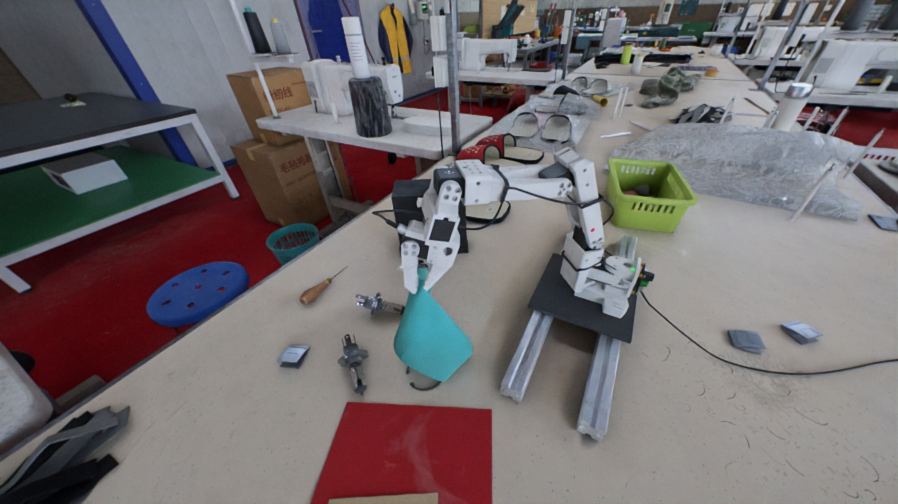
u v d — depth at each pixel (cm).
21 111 223.4
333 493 34.0
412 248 35.9
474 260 65.8
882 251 64.7
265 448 38.0
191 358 48.4
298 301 57.5
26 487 33.0
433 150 122.4
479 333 50.8
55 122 195.6
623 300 48.0
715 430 38.3
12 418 42.7
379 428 39.2
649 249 67.2
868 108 187.6
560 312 49.2
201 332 52.4
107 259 196.4
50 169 216.0
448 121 139.6
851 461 35.4
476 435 38.3
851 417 39.1
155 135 278.6
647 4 758.1
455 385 43.8
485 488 34.0
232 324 53.6
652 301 55.4
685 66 266.8
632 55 303.6
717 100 170.2
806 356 46.0
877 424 38.4
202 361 47.9
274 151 184.7
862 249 65.4
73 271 187.7
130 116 203.2
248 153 189.8
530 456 36.6
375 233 74.8
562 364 46.0
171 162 263.4
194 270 113.9
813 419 39.0
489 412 40.4
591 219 39.5
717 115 142.8
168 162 263.6
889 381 42.7
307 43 354.9
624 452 36.7
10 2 263.2
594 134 129.5
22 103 246.6
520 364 43.4
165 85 260.7
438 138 133.6
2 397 45.1
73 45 254.2
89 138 178.2
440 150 122.4
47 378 131.2
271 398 43.0
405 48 479.0
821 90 187.3
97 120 196.9
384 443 37.8
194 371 46.6
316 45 368.1
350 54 120.9
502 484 34.5
